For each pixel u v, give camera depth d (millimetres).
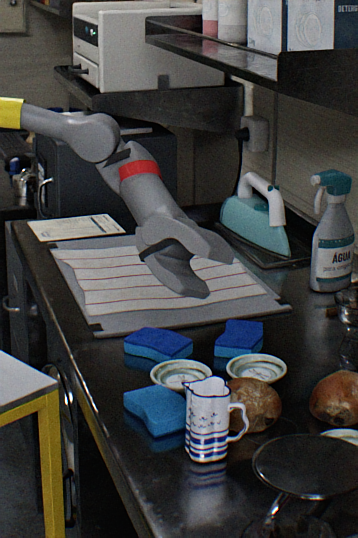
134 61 2247
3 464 2358
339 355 1286
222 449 997
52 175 2305
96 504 1442
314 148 1842
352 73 1367
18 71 4110
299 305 1501
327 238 1542
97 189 2243
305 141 1885
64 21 4145
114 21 2224
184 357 1304
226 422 996
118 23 2227
